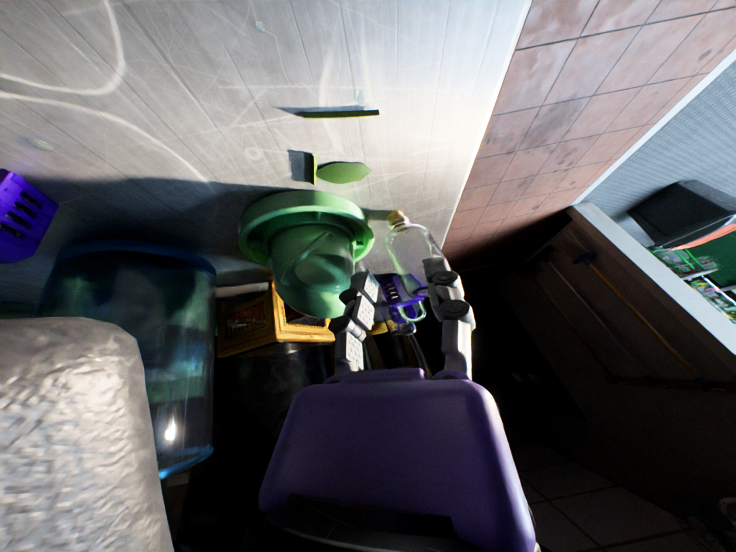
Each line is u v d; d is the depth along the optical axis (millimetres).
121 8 78
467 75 117
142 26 83
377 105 122
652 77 867
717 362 1180
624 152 1224
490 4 95
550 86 825
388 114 128
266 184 155
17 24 77
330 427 65
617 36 721
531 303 2424
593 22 676
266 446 334
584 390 2130
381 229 230
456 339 87
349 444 60
